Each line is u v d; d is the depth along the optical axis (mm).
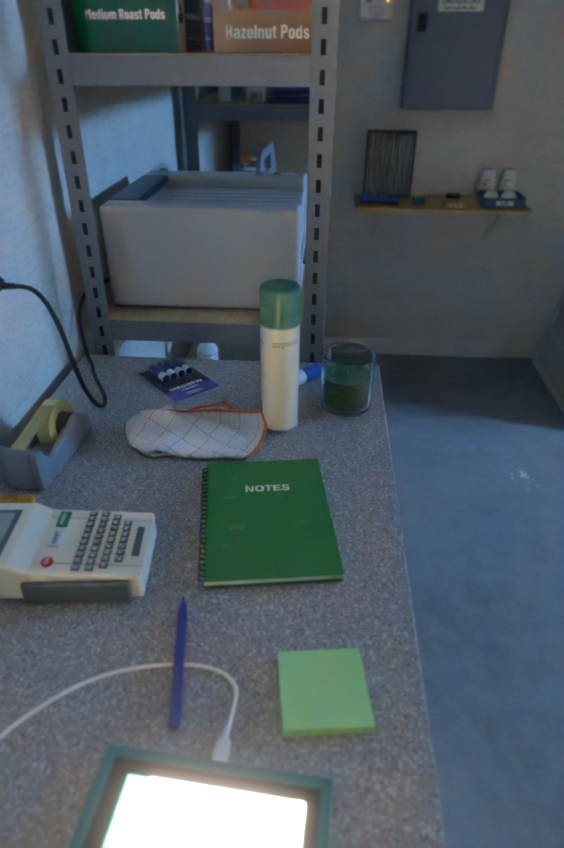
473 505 2138
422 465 2339
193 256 1107
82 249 1061
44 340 1000
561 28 2385
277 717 515
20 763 482
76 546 636
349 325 3119
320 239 1017
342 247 2910
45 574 603
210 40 1148
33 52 921
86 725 509
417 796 461
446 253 2885
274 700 528
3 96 842
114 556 627
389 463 825
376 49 2473
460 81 2423
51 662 560
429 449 2431
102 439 875
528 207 2531
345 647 574
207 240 1090
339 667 544
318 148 943
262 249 1090
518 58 2449
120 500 758
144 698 530
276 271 1109
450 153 2654
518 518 2079
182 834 430
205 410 901
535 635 1669
